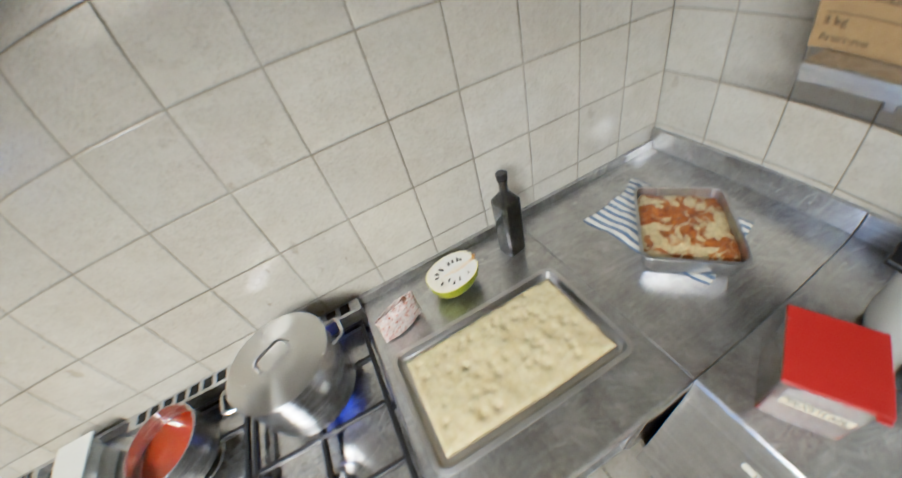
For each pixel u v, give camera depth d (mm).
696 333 722
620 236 983
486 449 642
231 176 677
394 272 1043
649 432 1294
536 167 1068
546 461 620
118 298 695
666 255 845
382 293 1044
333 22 609
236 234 749
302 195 772
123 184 589
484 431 668
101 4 439
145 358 807
